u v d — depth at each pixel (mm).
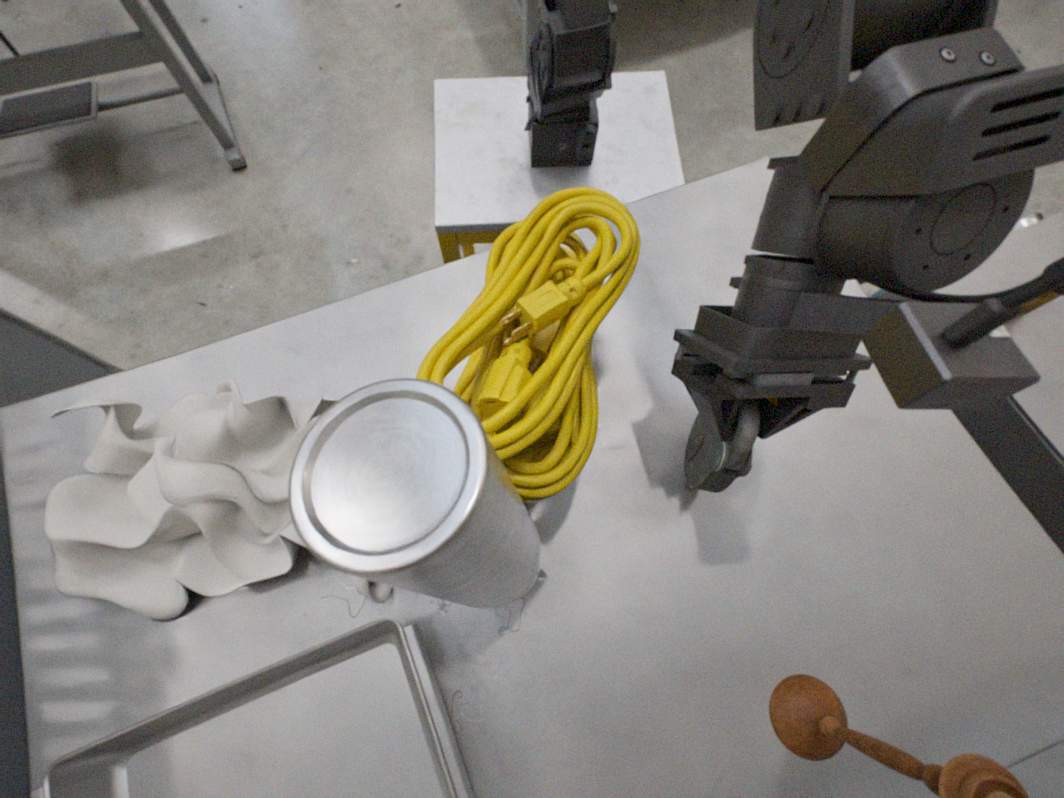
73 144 1639
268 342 438
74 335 1435
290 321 445
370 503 151
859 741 295
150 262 1513
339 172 1628
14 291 1474
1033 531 396
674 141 715
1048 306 498
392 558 141
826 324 241
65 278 1491
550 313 286
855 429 420
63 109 1514
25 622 367
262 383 426
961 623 375
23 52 1748
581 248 349
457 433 157
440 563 149
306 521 150
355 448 161
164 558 372
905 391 191
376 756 340
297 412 404
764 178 500
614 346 441
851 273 227
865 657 367
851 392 295
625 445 414
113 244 1530
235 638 365
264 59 1768
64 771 312
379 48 1795
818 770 345
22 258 1508
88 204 1571
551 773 341
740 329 269
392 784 335
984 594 381
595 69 554
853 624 373
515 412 263
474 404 306
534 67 581
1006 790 223
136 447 367
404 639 329
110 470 369
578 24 515
